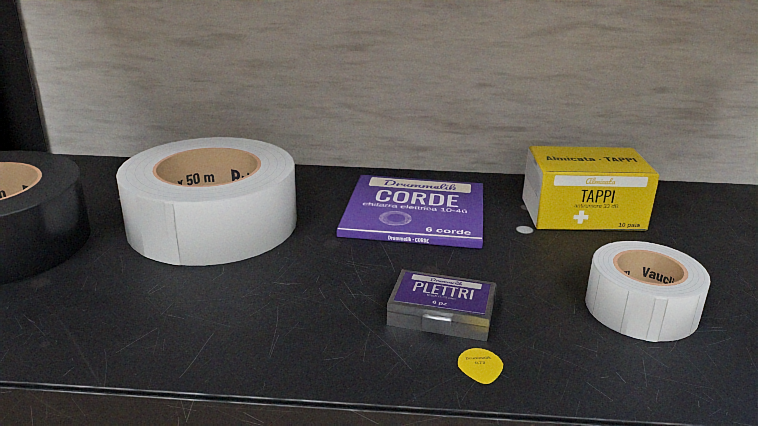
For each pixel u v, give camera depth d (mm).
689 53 589
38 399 360
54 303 427
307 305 431
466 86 616
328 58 613
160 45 619
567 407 350
